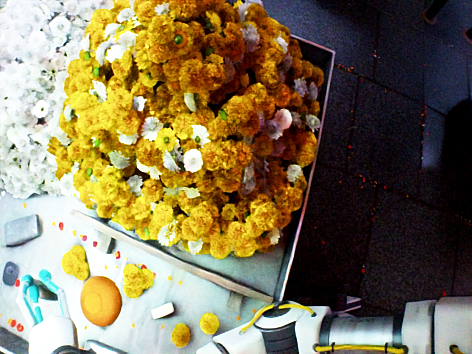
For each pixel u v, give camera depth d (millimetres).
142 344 687
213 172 590
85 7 701
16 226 703
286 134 637
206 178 582
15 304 679
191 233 602
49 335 372
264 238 651
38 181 700
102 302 659
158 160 561
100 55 560
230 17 556
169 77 499
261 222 599
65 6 665
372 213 1656
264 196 629
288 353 470
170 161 543
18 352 596
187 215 678
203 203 632
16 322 668
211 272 692
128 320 700
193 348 694
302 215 709
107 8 639
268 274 750
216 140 568
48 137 663
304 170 819
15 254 713
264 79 596
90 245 738
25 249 719
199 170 562
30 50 594
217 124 529
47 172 696
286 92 616
